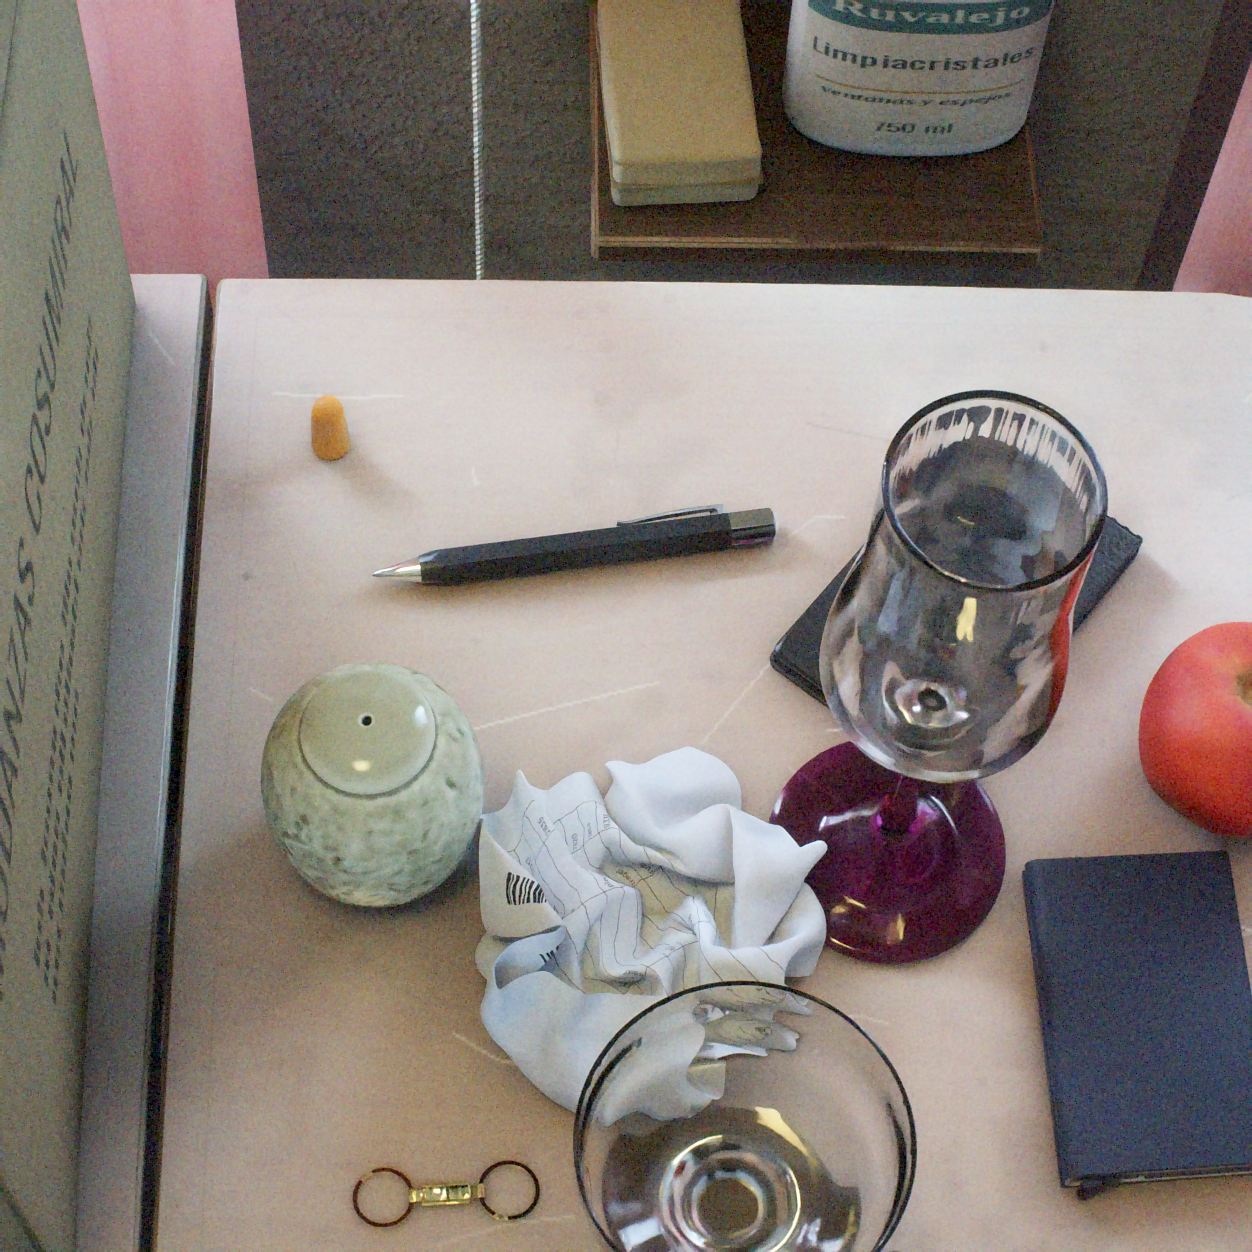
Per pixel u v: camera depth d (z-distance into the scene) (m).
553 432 0.875
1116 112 1.236
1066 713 0.831
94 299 0.797
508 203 1.293
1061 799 0.817
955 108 1.094
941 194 1.117
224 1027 0.771
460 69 1.206
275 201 1.288
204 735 0.817
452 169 1.269
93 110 0.795
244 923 0.787
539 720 0.823
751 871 0.776
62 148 0.738
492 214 1.300
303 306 0.896
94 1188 0.745
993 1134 0.763
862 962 0.788
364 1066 0.767
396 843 0.736
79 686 0.763
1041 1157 0.760
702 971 0.763
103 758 0.811
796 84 1.103
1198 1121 0.754
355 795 0.730
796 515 0.863
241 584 0.843
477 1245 0.742
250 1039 0.769
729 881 0.788
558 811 0.800
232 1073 0.764
